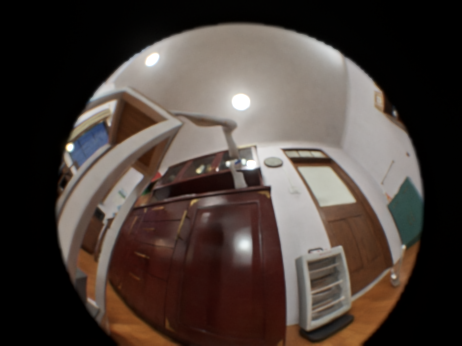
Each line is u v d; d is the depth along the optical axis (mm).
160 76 582
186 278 348
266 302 256
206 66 688
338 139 1571
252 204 534
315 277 423
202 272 358
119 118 140
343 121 1165
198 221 525
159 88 819
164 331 187
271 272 320
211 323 222
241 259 371
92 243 471
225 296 290
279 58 491
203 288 316
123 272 354
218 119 551
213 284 323
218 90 1149
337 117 1160
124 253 459
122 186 1514
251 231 438
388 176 536
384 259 335
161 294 294
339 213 915
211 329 207
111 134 158
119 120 148
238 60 628
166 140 265
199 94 1170
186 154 2211
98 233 635
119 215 221
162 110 194
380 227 517
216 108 1444
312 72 548
